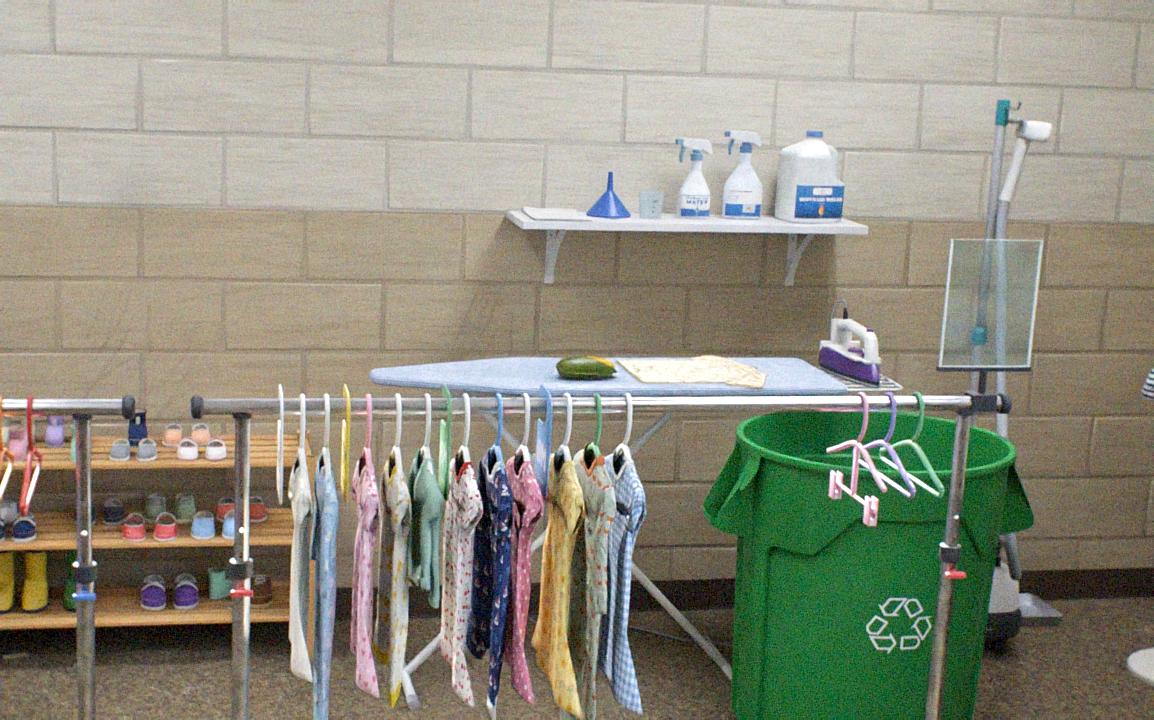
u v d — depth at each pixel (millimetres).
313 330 4668
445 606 2774
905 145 4868
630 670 2665
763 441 4285
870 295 4951
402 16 4522
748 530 4029
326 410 2581
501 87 4614
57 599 4561
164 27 4416
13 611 4455
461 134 4624
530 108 4642
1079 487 5222
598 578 2624
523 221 4464
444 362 4758
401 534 2602
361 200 4613
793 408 2736
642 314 4834
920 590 3896
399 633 2622
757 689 4077
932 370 5042
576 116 4671
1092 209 5021
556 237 4615
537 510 2606
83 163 4455
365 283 4667
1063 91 4922
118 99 4434
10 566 4491
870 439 4391
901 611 3900
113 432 4628
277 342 4657
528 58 4611
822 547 3881
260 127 4519
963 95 4866
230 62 4467
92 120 4434
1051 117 4931
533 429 4853
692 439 4949
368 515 2560
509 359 4465
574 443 4883
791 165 4657
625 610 2672
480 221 4686
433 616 4916
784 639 4002
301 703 4279
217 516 4604
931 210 4927
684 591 5049
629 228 4521
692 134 4743
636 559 5001
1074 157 4975
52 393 4574
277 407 2578
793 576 3954
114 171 4474
